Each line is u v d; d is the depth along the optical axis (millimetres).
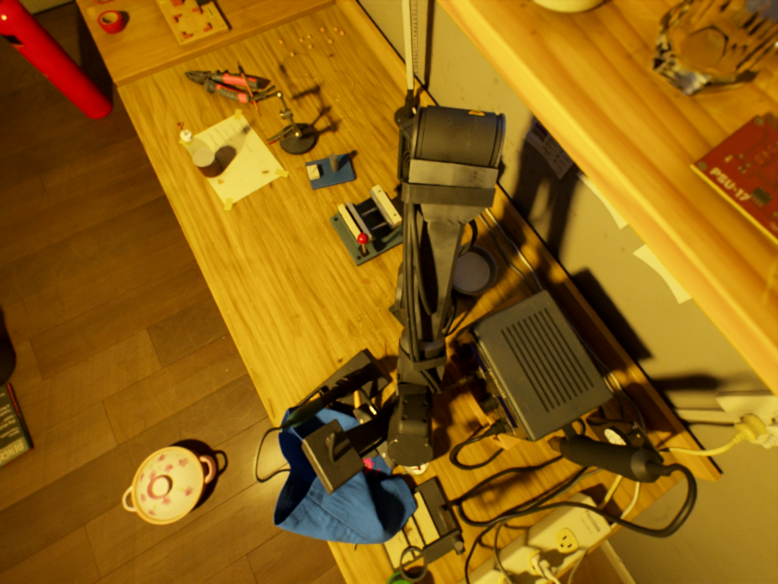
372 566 575
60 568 1221
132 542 1249
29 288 1511
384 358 675
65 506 1276
